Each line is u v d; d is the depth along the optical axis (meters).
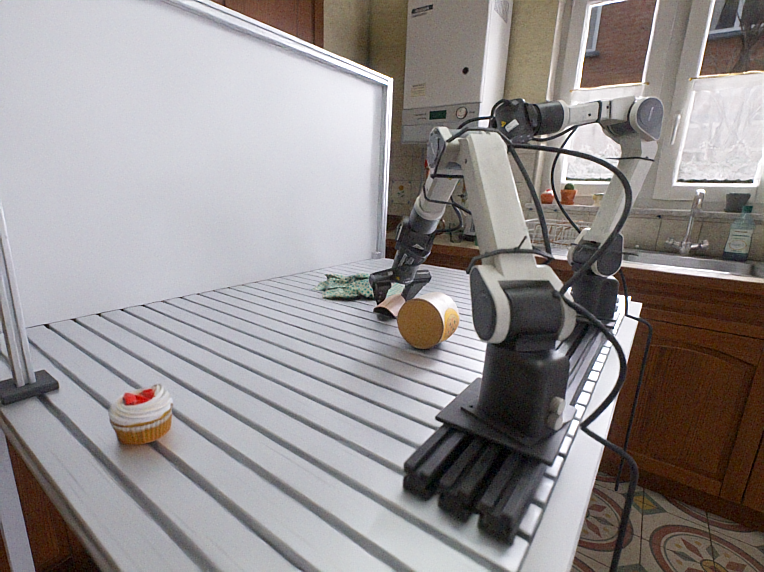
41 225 0.768
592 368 0.675
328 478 0.404
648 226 1.868
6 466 0.756
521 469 0.390
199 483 0.405
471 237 1.982
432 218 0.733
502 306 0.406
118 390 0.559
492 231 0.460
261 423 0.493
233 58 1.024
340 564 0.313
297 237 1.311
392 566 0.323
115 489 0.380
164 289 0.984
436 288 1.208
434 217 0.731
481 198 0.480
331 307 0.977
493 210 0.470
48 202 0.771
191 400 0.540
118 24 0.812
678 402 1.437
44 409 0.507
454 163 0.579
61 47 0.746
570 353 0.714
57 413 0.514
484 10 1.803
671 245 1.763
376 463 0.429
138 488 0.383
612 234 0.431
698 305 1.353
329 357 0.691
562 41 2.047
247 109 1.082
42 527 0.983
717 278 1.288
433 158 0.586
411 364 0.680
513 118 0.720
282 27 1.601
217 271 1.094
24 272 0.760
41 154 0.750
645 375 1.482
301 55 1.196
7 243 0.502
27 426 0.472
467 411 0.465
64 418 0.498
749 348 1.294
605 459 1.684
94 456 0.442
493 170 0.495
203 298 1.015
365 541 0.337
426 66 2.008
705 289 1.332
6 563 0.935
